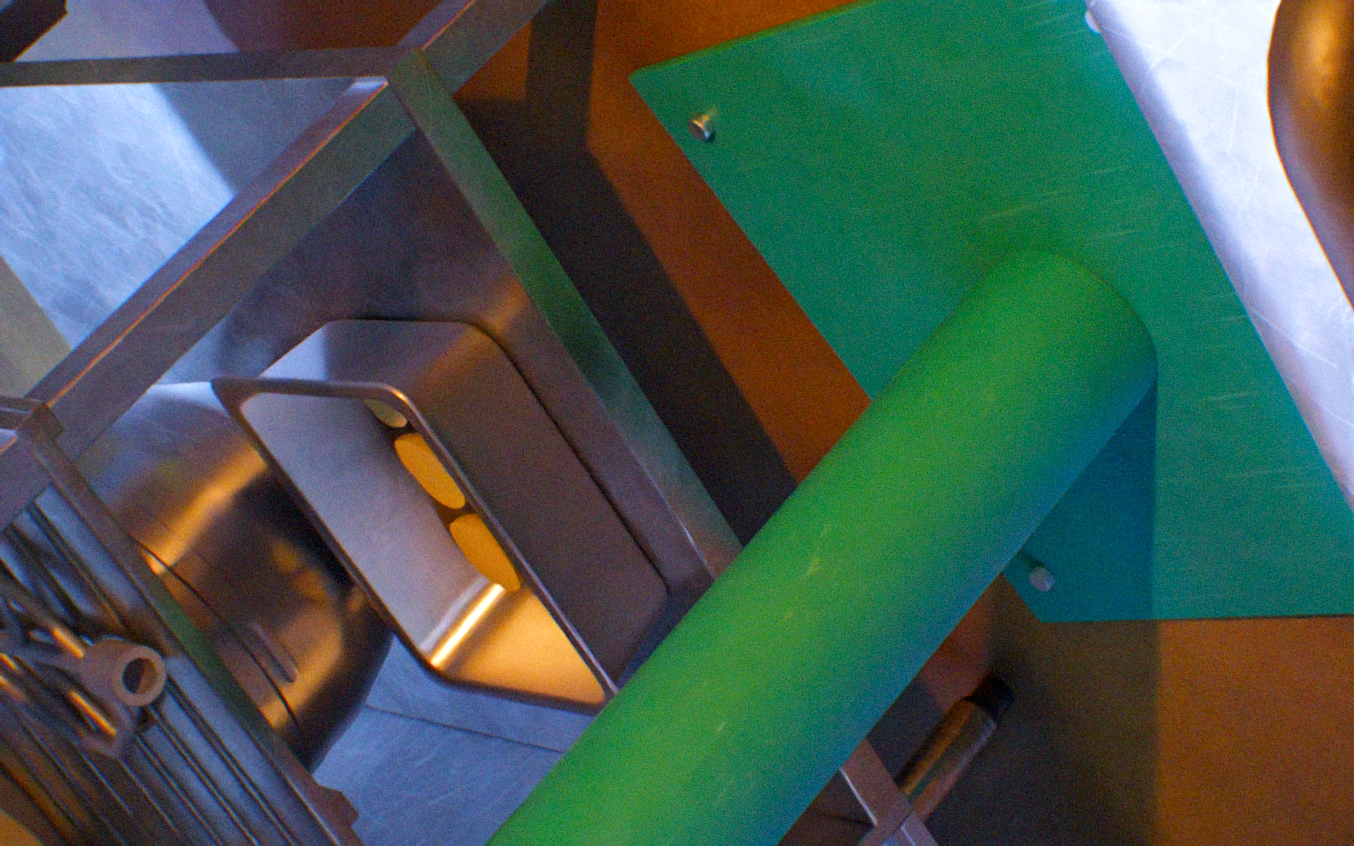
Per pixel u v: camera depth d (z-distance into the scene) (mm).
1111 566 2350
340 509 2469
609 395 2260
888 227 2225
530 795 1932
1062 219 2088
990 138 2077
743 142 2267
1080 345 2085
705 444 2646
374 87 2130
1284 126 321
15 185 2647
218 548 2443
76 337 2797
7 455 1969
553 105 2423
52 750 2428
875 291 2293
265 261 2076
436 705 2865
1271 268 471
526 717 2749
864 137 2167
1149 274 2070
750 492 2655
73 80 2452
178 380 2718
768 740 1930
